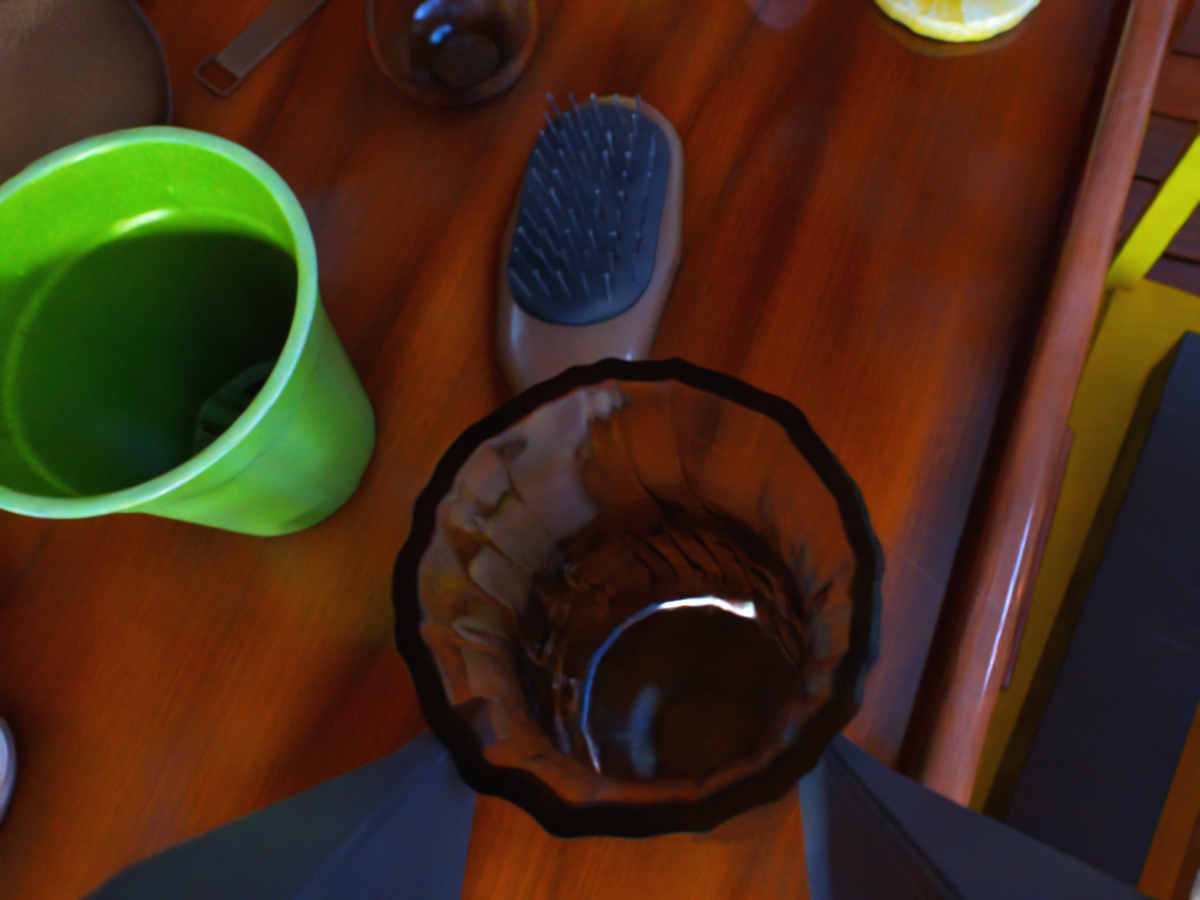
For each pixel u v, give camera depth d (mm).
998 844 103
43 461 293
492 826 323
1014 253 369
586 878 315
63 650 360
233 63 437
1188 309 1114
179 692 350
